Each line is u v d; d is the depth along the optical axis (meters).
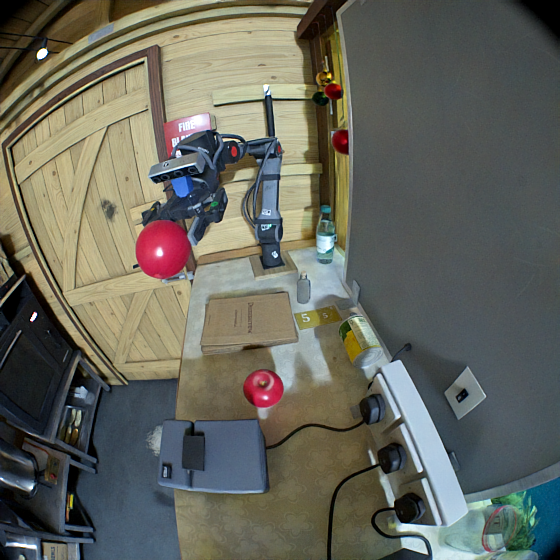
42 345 0.808
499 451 0.130
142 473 0.941
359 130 0.398
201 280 0.817
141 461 1.012
